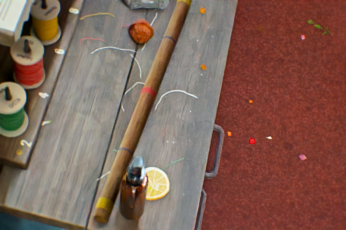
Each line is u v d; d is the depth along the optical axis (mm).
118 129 1139
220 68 1231
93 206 1063
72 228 1054
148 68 1211
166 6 1284
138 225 1056
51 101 1151
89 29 1239
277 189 2052
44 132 1119
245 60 2288
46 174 1080
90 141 1121
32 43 1102
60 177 1081
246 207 2008
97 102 1161
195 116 1172
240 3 2417
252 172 2071
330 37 2388
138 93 1181
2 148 1070
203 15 1290
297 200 2041
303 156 2119
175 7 1267
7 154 1066
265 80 2256
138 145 1128
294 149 2132
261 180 2061
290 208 2024
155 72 1178
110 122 1144
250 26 2368
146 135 1140
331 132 2182
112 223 1052
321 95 2253
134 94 1179
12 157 1064
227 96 2204
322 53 2346
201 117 1172
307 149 2138
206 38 1263
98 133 1130
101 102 1162
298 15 2422
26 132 1090
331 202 2052
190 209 1081
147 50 1231
